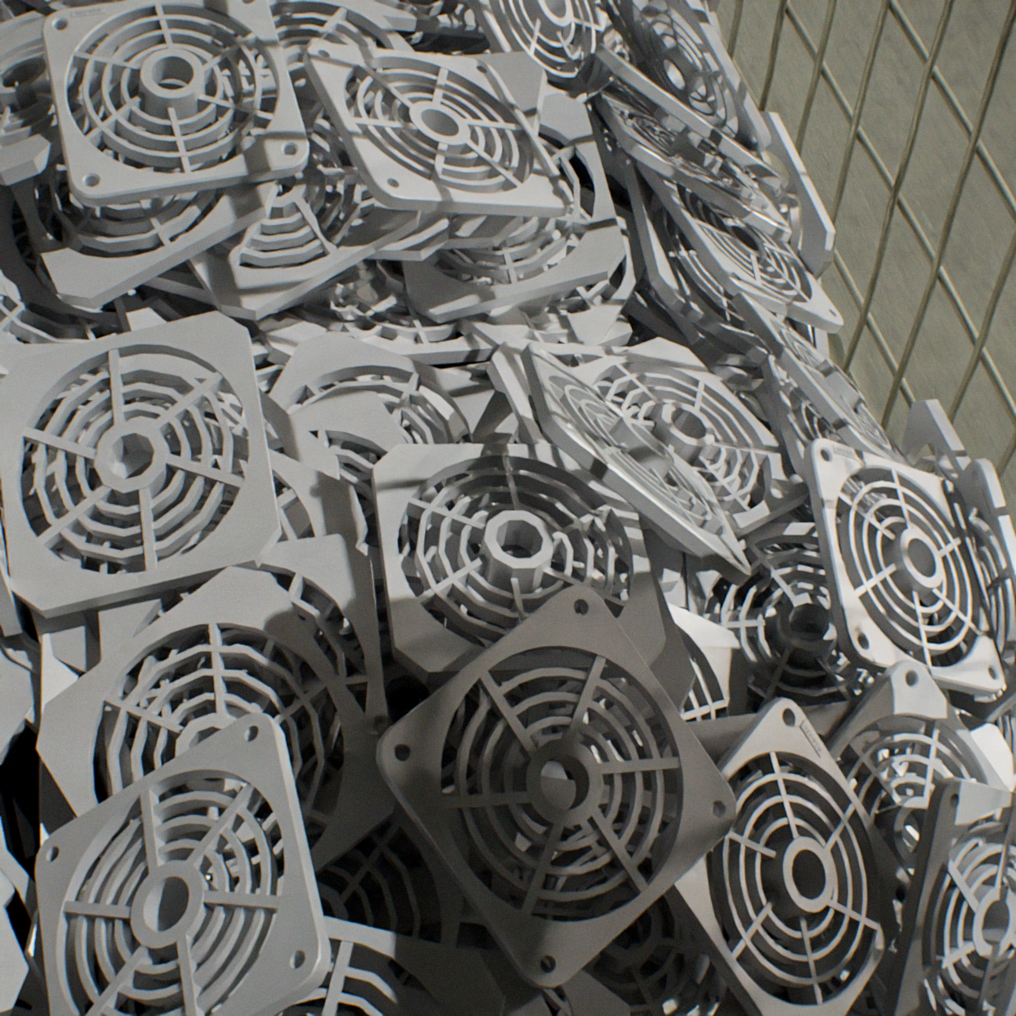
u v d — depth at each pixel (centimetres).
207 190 77.9
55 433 70.9
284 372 78.5
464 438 82.2
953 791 73.3
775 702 72.9
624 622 69.8
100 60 78.5
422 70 85.8
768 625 81.3
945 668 80.3
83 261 76.8
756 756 71.4
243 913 57.7
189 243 76.6
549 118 89.9
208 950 57.9
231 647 65.9
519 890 64.5
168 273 79.4
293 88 83.3
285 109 78.9
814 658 80.6
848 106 100.2
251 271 78.2
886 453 91.3
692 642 78.1
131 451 71.1
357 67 83.0
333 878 66.8
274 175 77.5
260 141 77.8
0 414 70.7
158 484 69.6
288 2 89.4
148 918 59.5
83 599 67.1
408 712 71.4
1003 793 75.1
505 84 87.9
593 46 100.7
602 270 85.6
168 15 80.5
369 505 74.8
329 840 63.8
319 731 65.0
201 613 66.3
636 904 65.2
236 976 56.7
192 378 71.1
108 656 65.8
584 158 88.7
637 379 86.0
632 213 98.9
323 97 80.6
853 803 73.8
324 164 85.2
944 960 73.6
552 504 73.0
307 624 68.5
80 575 67.5
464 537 71.0
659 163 93.3
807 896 70.9
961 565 84.4
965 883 74.1
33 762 67.0
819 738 76.8
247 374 70.8
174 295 80.8
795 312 94.8
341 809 64.2
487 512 72.0
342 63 82.4
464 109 84.8
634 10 104.6
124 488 69.0
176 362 75.0
